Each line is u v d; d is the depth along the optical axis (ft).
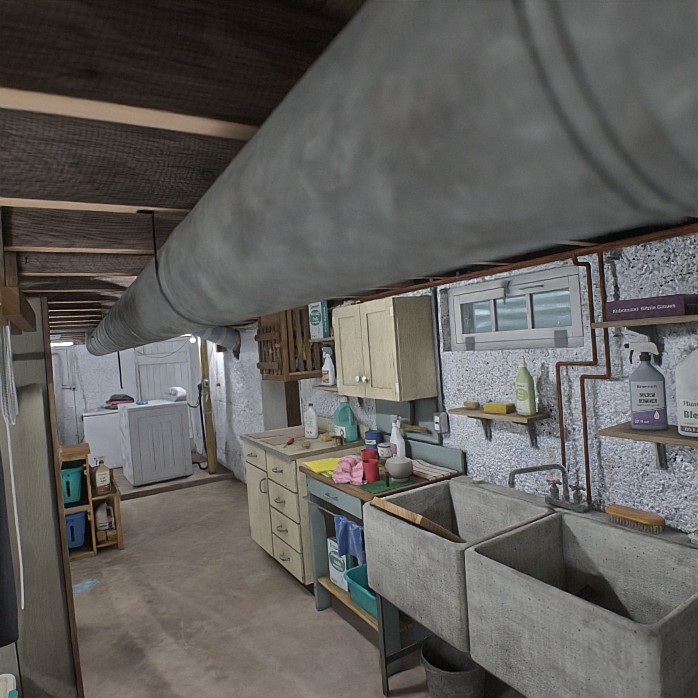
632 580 5.031
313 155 1.234
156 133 3.176
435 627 5.454
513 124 0.780
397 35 0.899
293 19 2.240
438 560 5.339
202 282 2.458
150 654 8.006
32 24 1.690
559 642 4.014
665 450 5.261
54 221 3.993
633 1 0.569
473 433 7.794
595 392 5.918
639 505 5.529
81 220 4.101
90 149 2.966
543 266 6.447
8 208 3.823
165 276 2.997
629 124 0.669
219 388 20.395
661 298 4.682
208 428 19.230
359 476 7.735
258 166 1.549
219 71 2.045
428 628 5.575
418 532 5.630
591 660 3.757
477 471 7.765
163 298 3.292
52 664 6.441
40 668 6.365
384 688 6.701
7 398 4.078
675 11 0.546
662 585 4.760
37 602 6.390
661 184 0.745
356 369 9.028
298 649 7.923
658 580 4.793
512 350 6.978
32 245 3.901
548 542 5.615
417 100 0.896
